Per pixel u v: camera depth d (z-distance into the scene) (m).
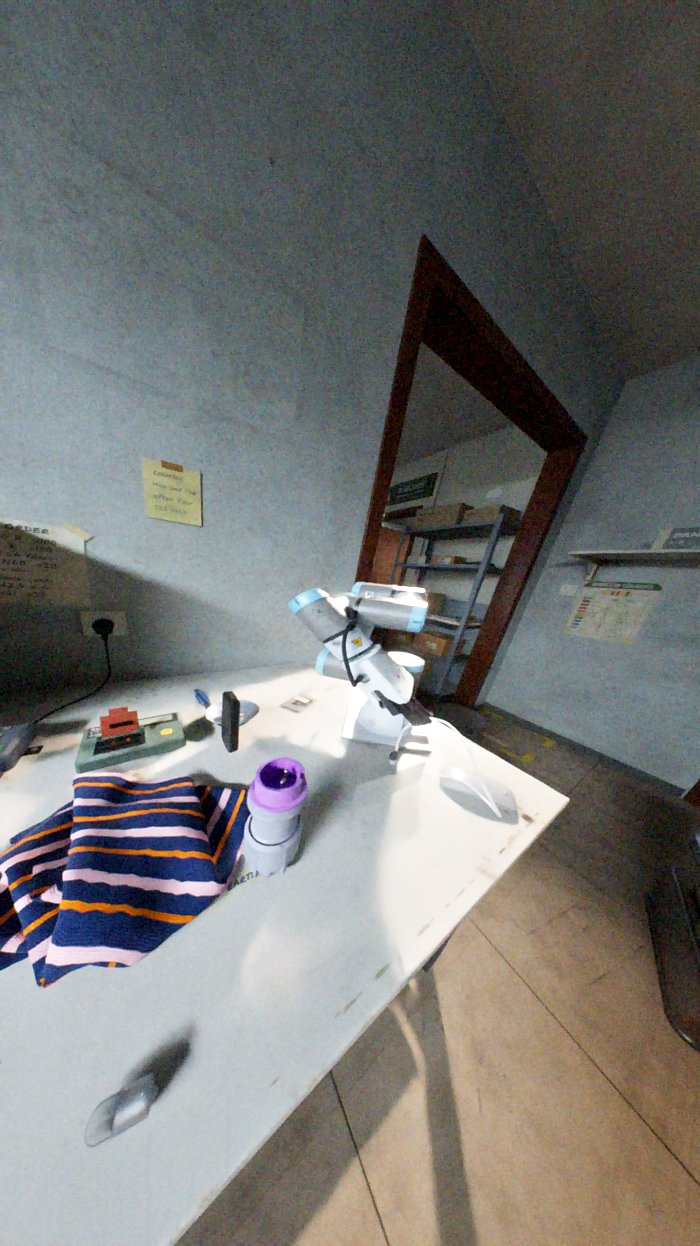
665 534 1.152
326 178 0.527
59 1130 0.146
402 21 0.499
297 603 0.376
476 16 0.535
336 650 0.379
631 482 1.368
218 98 0.429
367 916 0.252
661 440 1.280
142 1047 0.173
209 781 0.389
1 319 0.405
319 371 0.647
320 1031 0.186
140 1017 0.184
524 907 0.772
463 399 1.612
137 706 0.564
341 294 0.611
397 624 0.422
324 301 0.600
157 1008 0.188
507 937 0.700
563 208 0.784
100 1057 0.168
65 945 0.194
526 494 1.758
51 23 0.344
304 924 0.242
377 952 0.228
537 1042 0.540
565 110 0.627
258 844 0.252
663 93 0.594
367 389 0.721
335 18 0.458
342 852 0.309
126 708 0.425
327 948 0.228
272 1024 0.187
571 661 1.613
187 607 0.697
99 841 0.268
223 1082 0.164
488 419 1.774
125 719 0.425
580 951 0.687
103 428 0.501
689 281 0.926
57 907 0.222
